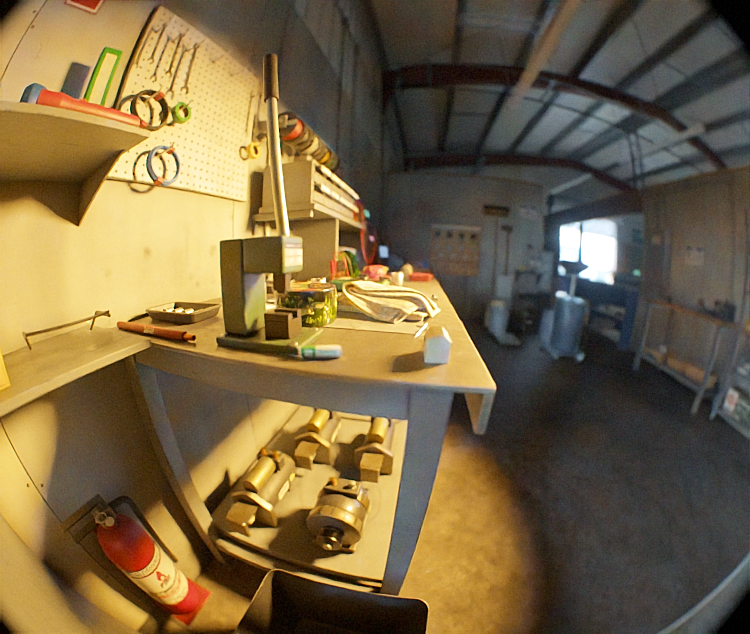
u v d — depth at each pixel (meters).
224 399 0.827
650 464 0.834
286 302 0.441
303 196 0.851
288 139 0.855
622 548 0.472
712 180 0.820
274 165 0.356
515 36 2.024
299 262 0.365
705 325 1.258
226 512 0.682
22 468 0.145
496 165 7.149
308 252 1.160
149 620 0.253
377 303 0.534
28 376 0.136
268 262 0.325
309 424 0.981
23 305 0.198
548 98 3.539
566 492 0.900
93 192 0.269
